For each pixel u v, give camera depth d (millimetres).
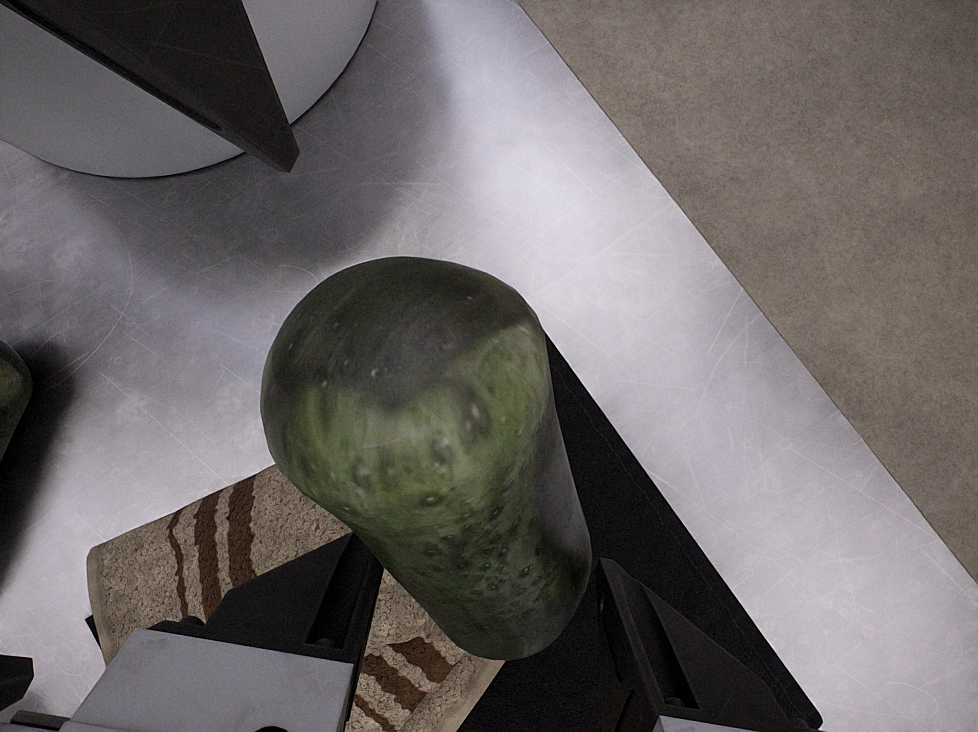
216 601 266
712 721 128
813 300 1248
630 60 1347
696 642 153
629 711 142
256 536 270
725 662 148
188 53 85
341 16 311
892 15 1335
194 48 86
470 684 285
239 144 103
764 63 1332
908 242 1257
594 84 1342
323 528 266
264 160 106
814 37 1335
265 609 133
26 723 113
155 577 283
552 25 1368
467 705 283
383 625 264
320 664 119
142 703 105
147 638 116
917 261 1250
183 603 274
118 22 77
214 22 87
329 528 266
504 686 288
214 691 109
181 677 111
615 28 1360
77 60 234
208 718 105
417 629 263
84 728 98
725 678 142
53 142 293
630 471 300
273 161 103
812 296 1249
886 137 1293
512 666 289
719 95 1325
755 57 1335
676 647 149
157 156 315
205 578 271
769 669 284
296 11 277
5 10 203
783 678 283
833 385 1220
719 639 287
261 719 107
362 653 146
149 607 281
